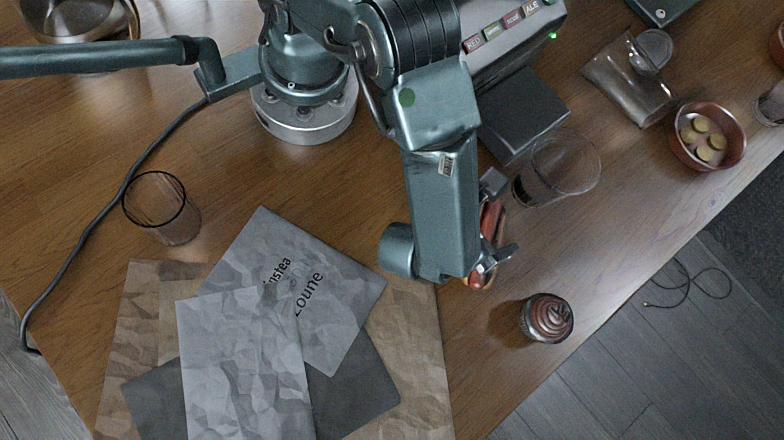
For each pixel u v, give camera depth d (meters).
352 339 0.592
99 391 0.543
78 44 0.430
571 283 0.659
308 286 0.605
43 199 0.598
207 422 0.544
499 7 0.596
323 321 0.595
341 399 0.571
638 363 1.626
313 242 0.626
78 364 0.548
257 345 0.575
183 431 0.539
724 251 1.792
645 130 0.754
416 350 0.602
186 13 0.706
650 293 1.710
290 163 0.657
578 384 1.577
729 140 0.757
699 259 1.778
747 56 0.830
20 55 0.394
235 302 0.587
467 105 0.326
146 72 0.669
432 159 0.333
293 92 0.577
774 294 1.765
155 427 0.537
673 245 0.699
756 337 1.714
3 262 0.570
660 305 1.701
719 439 1.585
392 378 0.588
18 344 1.393
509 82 0.686
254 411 0.554
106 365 0.552
